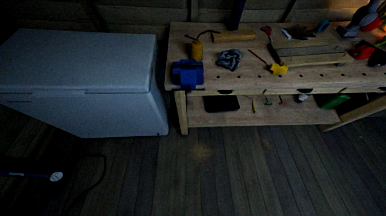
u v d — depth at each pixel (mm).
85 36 945
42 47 866
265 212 1184
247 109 1419
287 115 1401
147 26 1076
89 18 1020
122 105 904
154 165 1332
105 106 906
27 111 917
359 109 1259
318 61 778
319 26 962
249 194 1244
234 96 1432
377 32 1012
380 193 1309
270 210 1193
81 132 1263
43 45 876
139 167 1318
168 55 815
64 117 1008
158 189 1233
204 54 834
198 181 1277
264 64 808
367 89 923
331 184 1322
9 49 842
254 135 1536
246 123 1340
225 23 1023
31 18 1018
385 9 1060
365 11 853
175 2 950
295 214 1190
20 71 762
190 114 1359
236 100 1407
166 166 1331
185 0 942
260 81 737
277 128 1593
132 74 791
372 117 1725
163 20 1043
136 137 1467
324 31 1006
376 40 962
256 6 997
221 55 780
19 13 992
